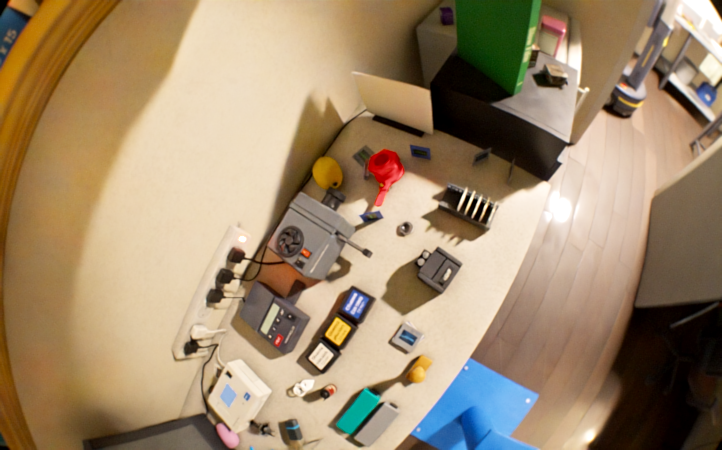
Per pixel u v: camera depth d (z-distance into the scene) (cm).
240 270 64.9
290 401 53.5
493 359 105.5
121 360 36.7
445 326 49.2
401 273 55.1
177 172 37.3
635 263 87.5
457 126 59.0
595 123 114.9
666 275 59.9
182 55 26.6
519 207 50.8
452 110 54.4
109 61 17.0
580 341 91.2
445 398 105.6
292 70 46.7
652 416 48.4
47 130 12.9
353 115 71.2
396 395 47.7
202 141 38.9
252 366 59.0
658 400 50.6
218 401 52.2
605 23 42.6
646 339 71.5
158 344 46.9
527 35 28.1
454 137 60.0
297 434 48.3
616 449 53.8
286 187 65.5
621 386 70.6
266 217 64.5
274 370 57.0
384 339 52.1
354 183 64.5
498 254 49.8
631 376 69.3
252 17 31.8
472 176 56.1
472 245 52.1
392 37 65.9
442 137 61.0
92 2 5.4
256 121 47.0
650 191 90.2
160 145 32.0
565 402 83.4
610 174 105.1
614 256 94.7
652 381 56.4
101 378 31.2
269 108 47.8
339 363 53.3
